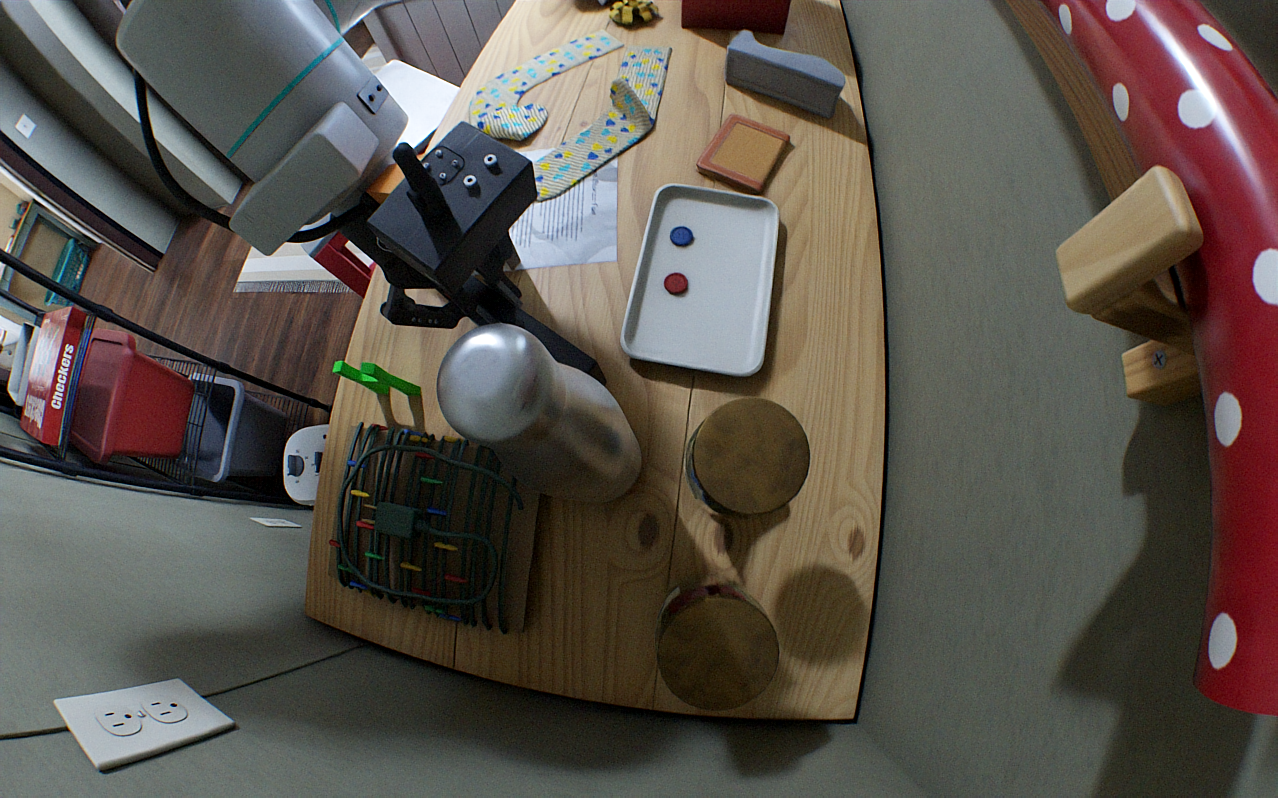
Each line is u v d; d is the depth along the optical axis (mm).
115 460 643
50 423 301
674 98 500
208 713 143
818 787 241
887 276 450
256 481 1126
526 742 270
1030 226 217
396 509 329
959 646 241
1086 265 74
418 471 373
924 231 365
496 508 366
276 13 116
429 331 426
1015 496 220
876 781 243
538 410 148
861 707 352
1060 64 150
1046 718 147
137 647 153
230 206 1412
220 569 388
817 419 406
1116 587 132
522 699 343
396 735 228
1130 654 112
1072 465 177
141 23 60
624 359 418
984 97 249
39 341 326
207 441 936
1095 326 166
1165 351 102
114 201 953
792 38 539
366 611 360
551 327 426
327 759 171
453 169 171
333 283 1287
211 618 264
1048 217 199
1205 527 92
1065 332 189
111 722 74
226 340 1246
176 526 454
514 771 228
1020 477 218
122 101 608
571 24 548
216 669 197
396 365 418
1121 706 106
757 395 411
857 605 367
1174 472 112
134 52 69
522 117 484
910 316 390
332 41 155
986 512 246
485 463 375
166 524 437
